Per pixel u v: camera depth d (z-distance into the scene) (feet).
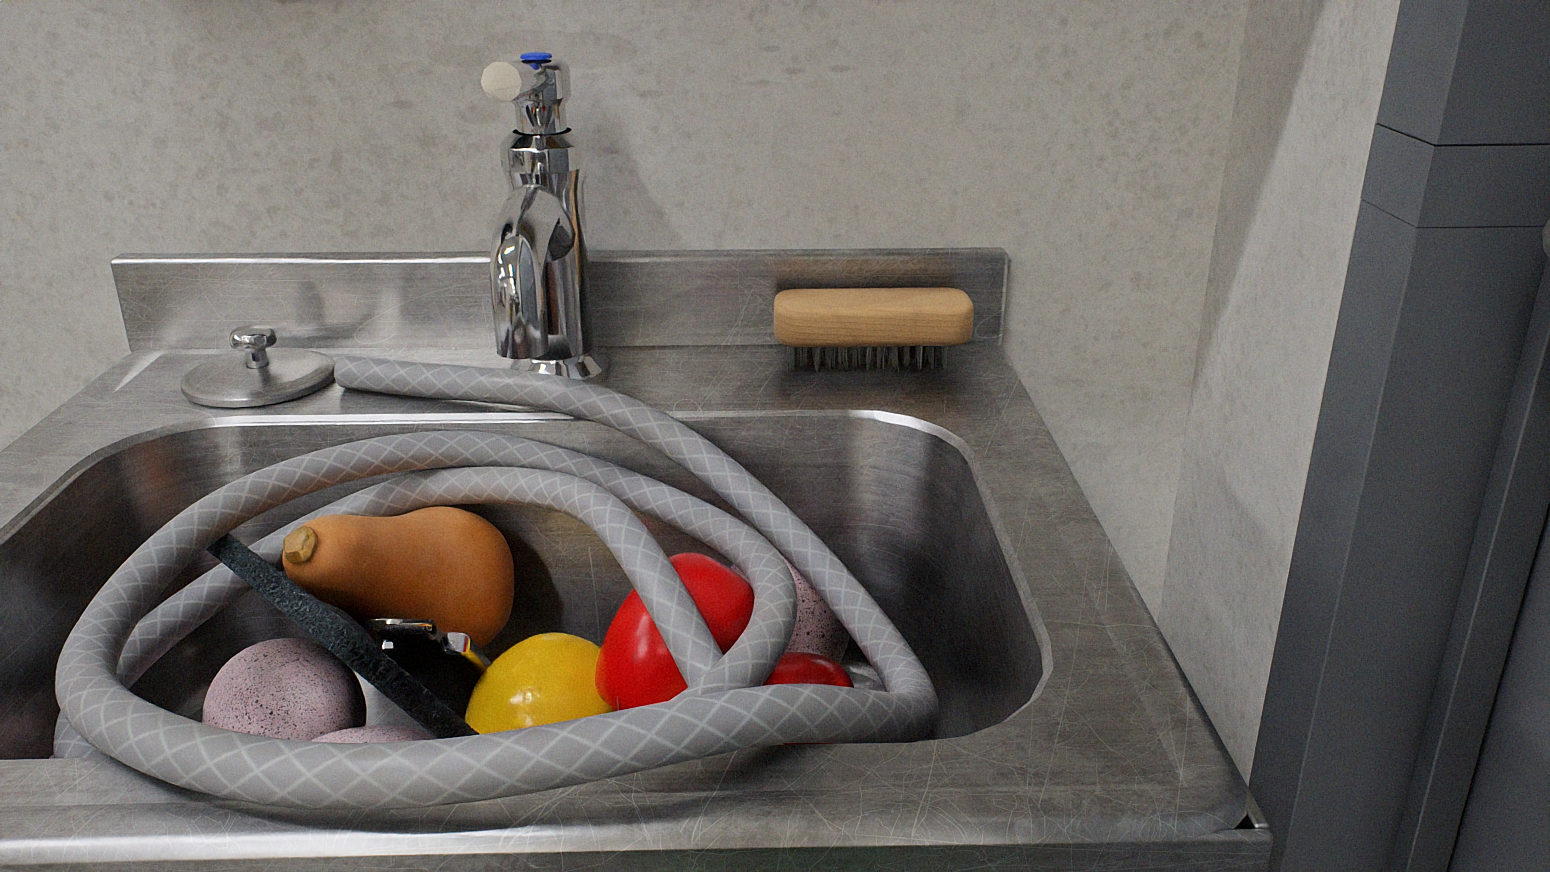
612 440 1.833
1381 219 1.527
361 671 1.380
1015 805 1.044
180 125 1.959
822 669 1.633
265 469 1.633
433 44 1.917
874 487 1.855
